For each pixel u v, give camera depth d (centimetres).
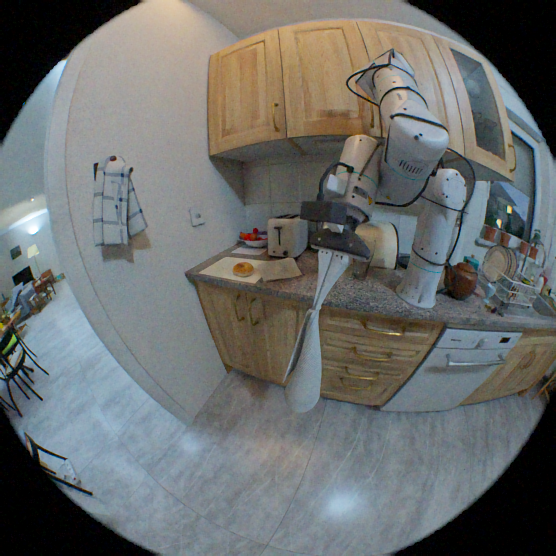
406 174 20.4
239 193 105.3
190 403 80.1
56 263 298.1
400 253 85.4
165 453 54.0
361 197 26.9
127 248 46.7
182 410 71.6
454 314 35.1
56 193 17.8
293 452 63.9
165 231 61.3
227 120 59.5
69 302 194.9
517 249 41.5
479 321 29.9
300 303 60.8
